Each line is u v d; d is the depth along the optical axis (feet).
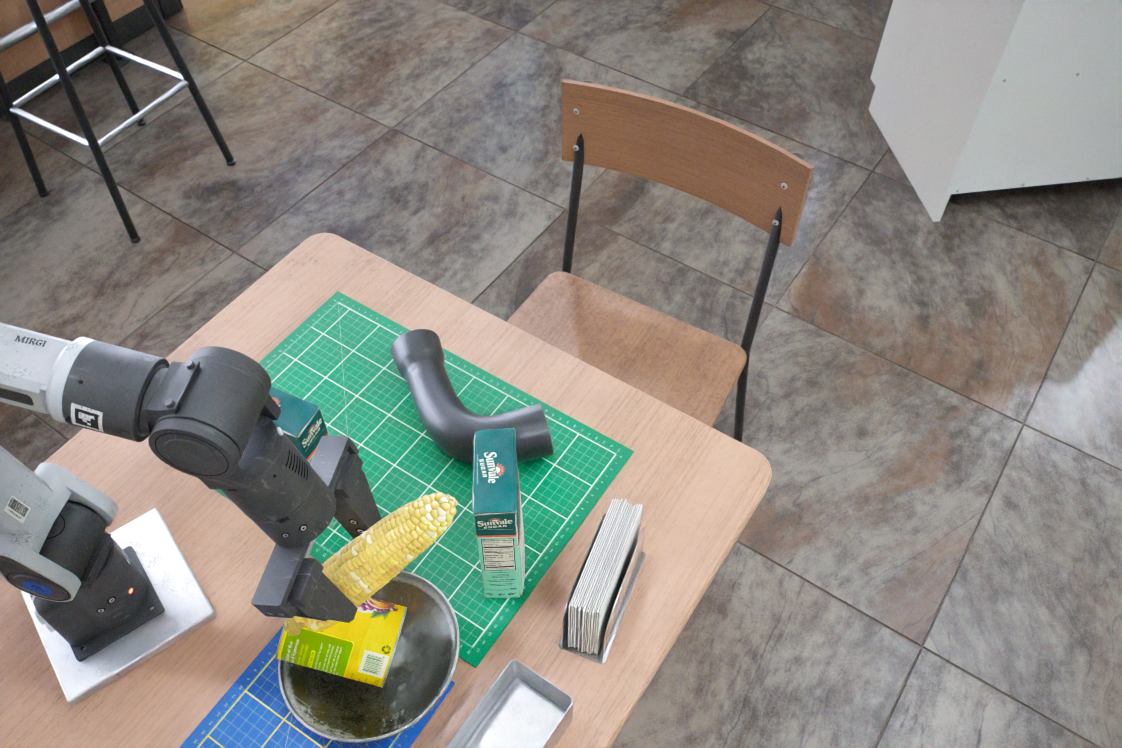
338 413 3.554
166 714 2.852
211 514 3.291
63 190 8.067
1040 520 6.035
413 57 9.305
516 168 8.232
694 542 3.223
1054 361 6.866
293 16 9.786
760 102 8.836
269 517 2.155
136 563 3.108
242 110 8.770
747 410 6.590
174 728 2.826
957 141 7.271
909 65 7.880
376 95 8.909
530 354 3.746
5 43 8.084
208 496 3.337
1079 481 6.219
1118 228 7.762
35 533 2.559
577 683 2.916
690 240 7.663
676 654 5.485
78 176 8.183
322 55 9.332
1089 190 8.061
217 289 7.325
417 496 3.327
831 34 9.567
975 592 5.724
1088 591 5.723
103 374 1.917
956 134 7.273
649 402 3.597
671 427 3.524
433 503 2.415
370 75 9.114
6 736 2.807
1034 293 7.295
